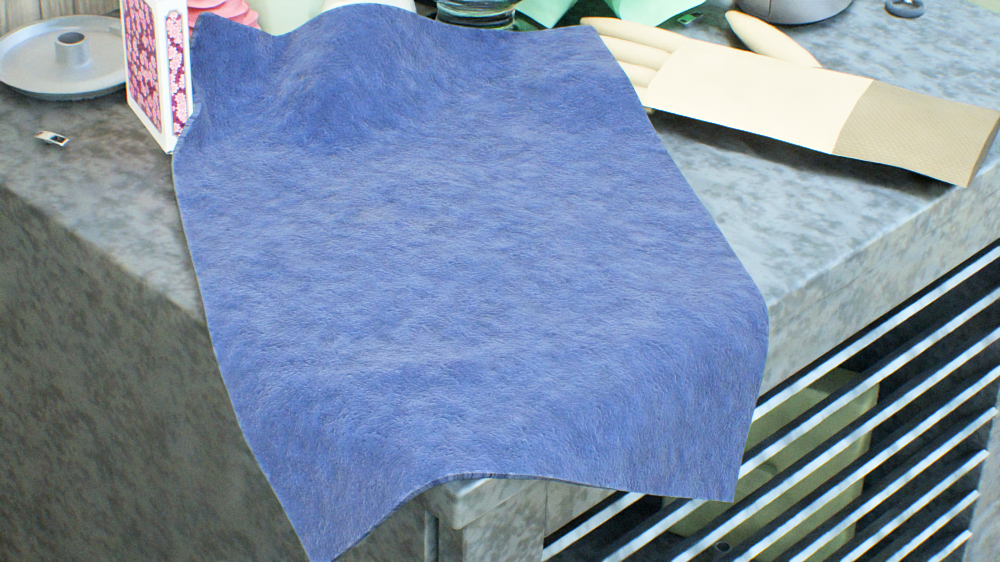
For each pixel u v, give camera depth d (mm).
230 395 927
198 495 1063
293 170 1069
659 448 929
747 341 966
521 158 1087
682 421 940
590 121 1118
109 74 1145
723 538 1453
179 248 1009
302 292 965
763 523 1430
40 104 1129
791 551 1191
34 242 1088
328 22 1122
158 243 1013
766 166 1097
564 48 1168
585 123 1117
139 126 1112
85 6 1233
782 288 997
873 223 1051
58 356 1121
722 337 958
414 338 936
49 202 1042
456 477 862
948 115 1111
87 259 1018
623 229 1028
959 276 1176
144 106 1103
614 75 1136
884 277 1102
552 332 944
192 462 1053
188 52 1059
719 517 1111
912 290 1135
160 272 991
